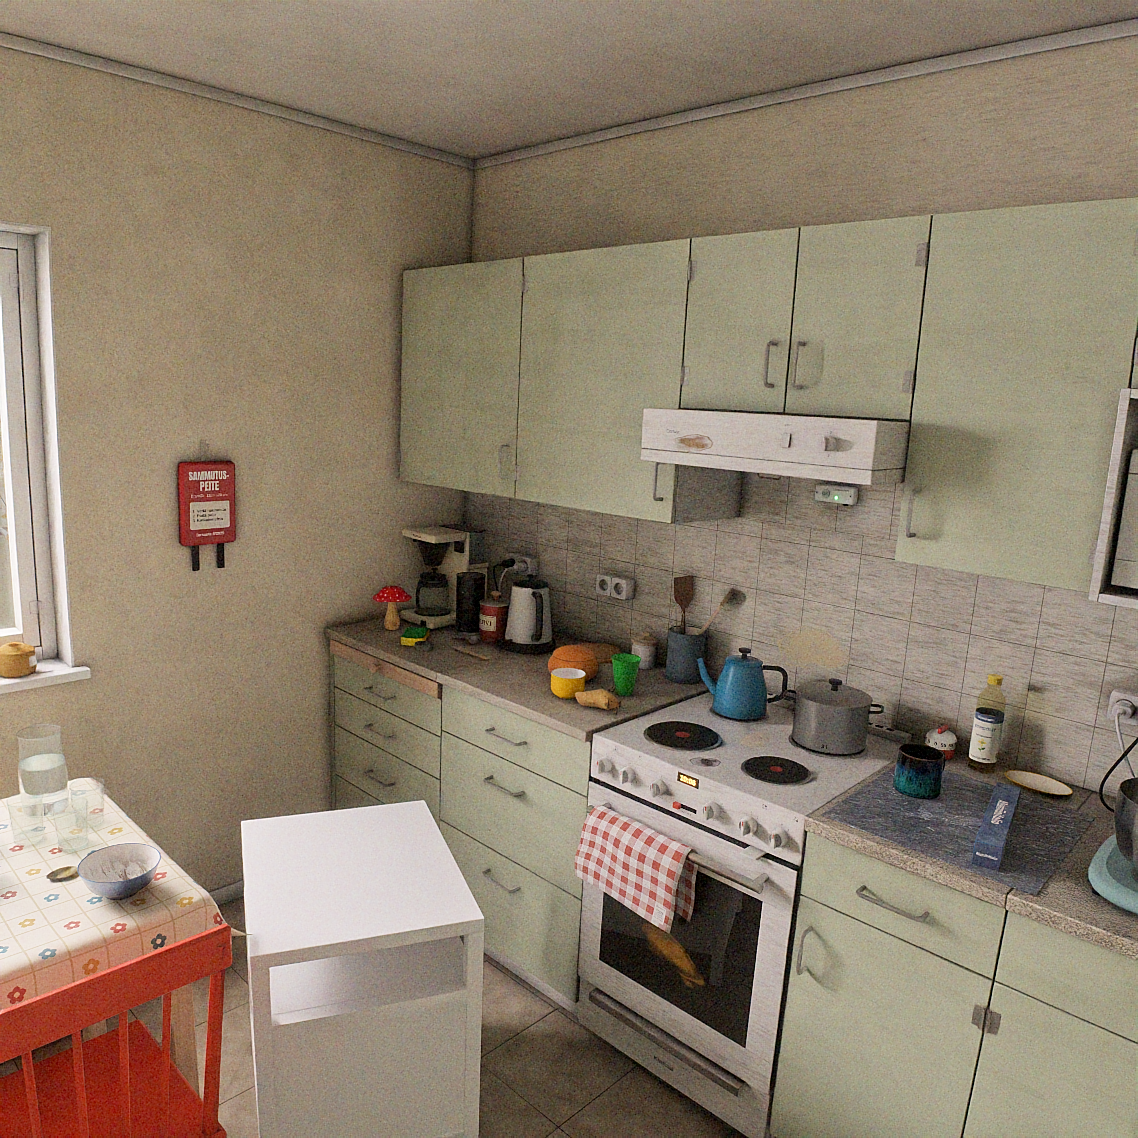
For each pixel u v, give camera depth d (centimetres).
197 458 258.1
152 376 244.6
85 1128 125.7
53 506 237.5
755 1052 192.0
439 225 305.8
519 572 311.6
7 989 137.8
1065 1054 145.9
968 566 175.7
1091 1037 142.7
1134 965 137.1
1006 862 159.4
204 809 278.6
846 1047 176.4
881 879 167.4
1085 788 193.3
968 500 174.3
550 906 236.3
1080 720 192.7
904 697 221.4
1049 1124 148.8
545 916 238.2
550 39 201.1
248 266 259.1
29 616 242.6
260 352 266.6
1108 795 190.0
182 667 265.6
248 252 258.3
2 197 210.1
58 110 215.3
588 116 256.3
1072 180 182.2
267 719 290.0
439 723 262.4
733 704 229.2
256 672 284.2
